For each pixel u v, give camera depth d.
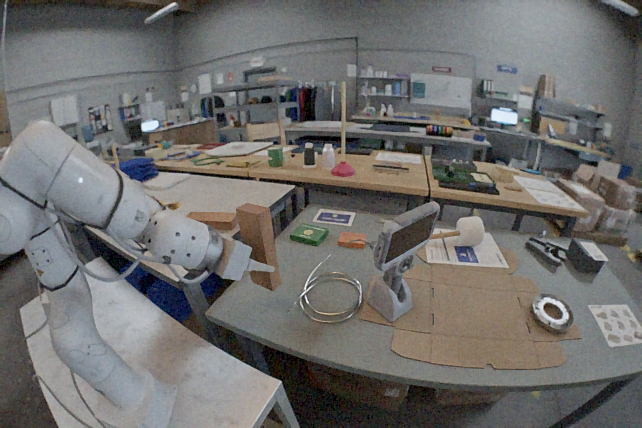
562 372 0.279
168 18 5.052
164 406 0.295
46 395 0.209
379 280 0.512
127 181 0.243
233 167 1.247
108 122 4.356
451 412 0.771
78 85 3.352
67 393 0.245
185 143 4.352
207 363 0.429
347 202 2.967
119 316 0.500
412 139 2.482
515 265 0.620
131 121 5.008
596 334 0.318
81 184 0.182
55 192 0.160
